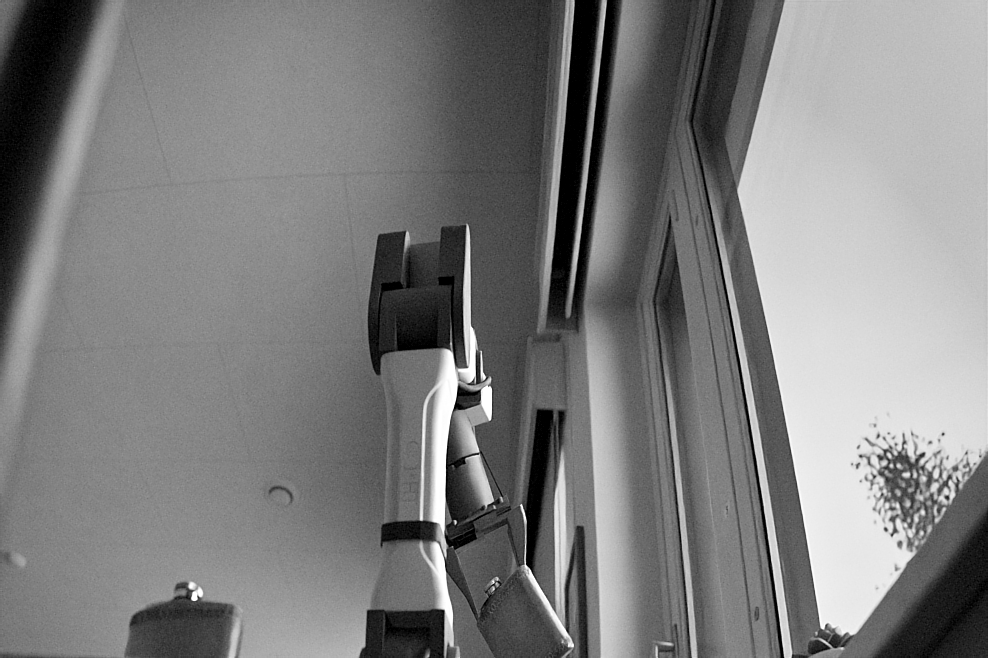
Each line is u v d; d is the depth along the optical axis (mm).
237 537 3938
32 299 128
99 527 4002
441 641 595
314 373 2991
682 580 1581
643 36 1485
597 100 1790
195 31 1986
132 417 3300
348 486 3517
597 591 1725
